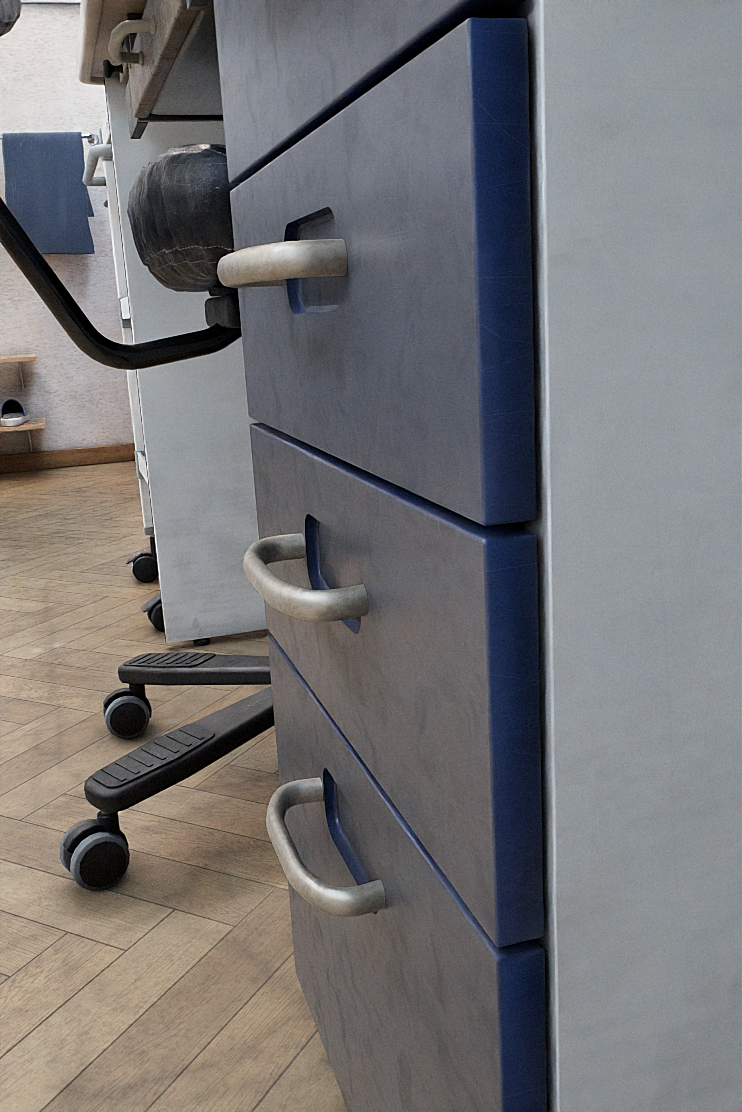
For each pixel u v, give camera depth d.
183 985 0.858
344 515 0.448
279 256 0.393
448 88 0.283
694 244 0.296
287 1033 0.794
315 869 0.618
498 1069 0.343
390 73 0.345
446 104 0.285
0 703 1.526
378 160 0.347
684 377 0.304
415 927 0.420
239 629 1.749
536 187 0.283
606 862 0.334
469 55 0.268
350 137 0.373
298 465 0.525
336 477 0.454
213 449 1.671
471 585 0.312
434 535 0.339
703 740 0.335
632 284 0.293
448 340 0.306
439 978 0.396
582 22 0.272
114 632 1.838
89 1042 0.797
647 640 0.320
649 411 0.303
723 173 0.293
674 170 0.289
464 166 0.279
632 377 0.299
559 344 0.290
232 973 0.870
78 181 3.687
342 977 0.579
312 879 0.470
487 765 0.318
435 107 0.293
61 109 3.714
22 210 3.650
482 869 0.334
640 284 0.293
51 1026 0.818
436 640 0.350
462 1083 0.384
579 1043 0.346
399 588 0.384
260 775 1.238
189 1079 0.752
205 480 1.678
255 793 1.192
